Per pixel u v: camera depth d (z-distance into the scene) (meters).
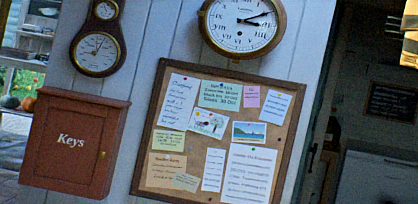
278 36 2.498
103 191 2.536
